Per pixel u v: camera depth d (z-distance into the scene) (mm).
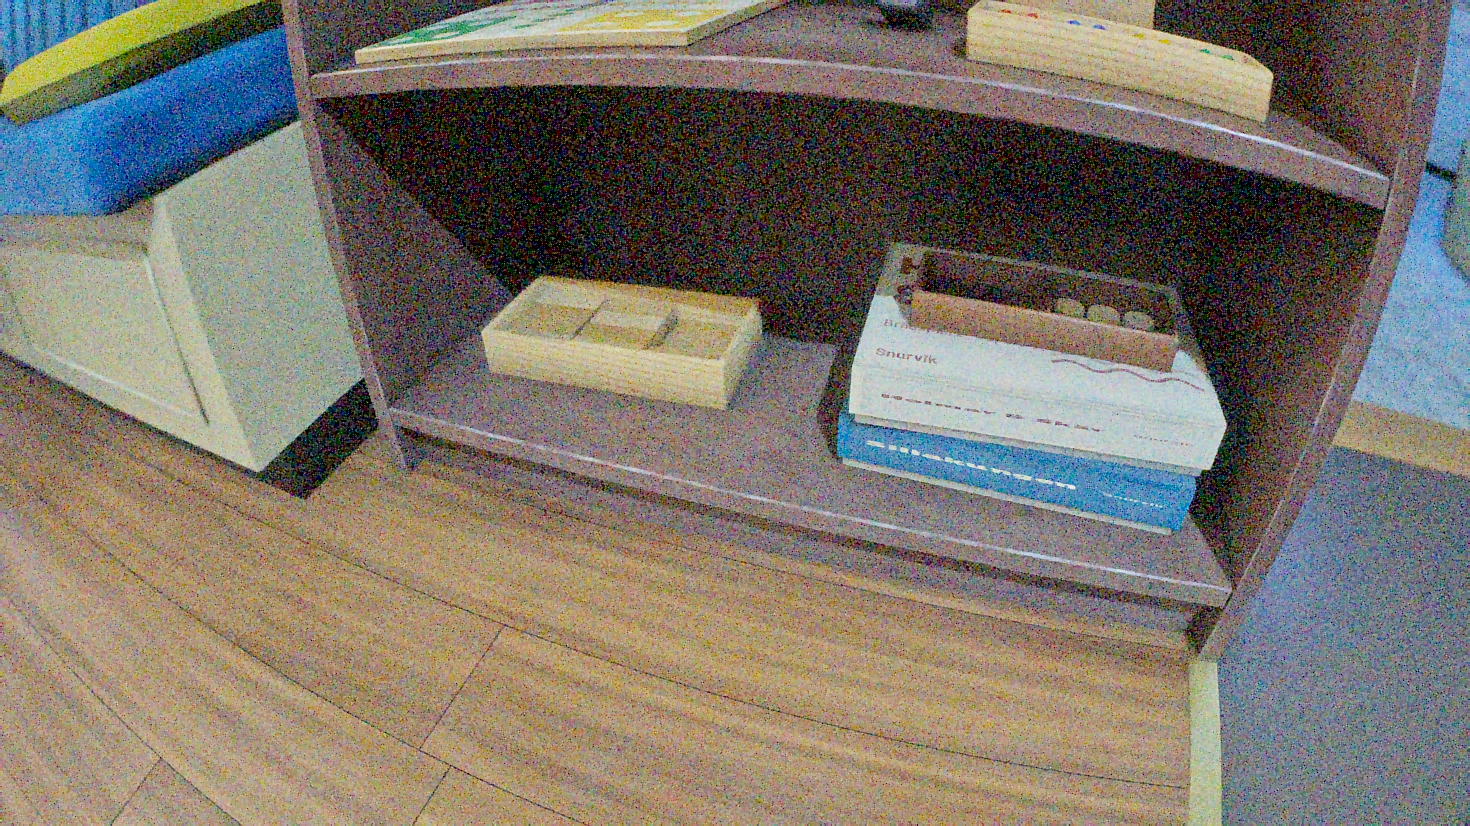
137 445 848
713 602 663
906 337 621
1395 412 841
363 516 749
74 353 782
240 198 612
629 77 473
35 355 874
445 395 766
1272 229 548
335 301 768
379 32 618
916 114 759
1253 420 554
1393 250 346
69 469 804
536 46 506
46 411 922
